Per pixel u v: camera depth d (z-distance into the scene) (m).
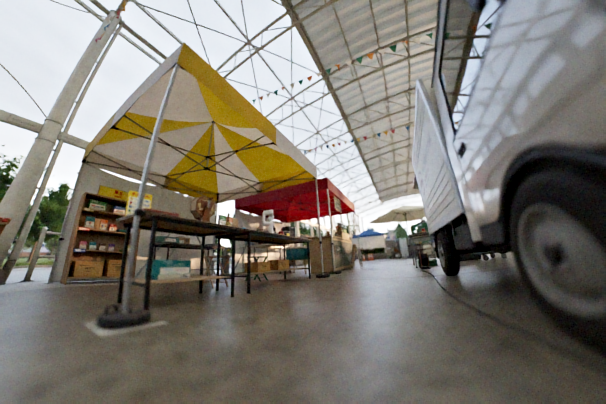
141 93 1.736
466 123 0.975
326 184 4.673
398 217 11.250
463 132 1.044
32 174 2.486
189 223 1.538
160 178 4.014
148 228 1.701
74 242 2.267
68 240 2.449
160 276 1.395
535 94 0.459
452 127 1.231
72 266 2.288
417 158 2.778
